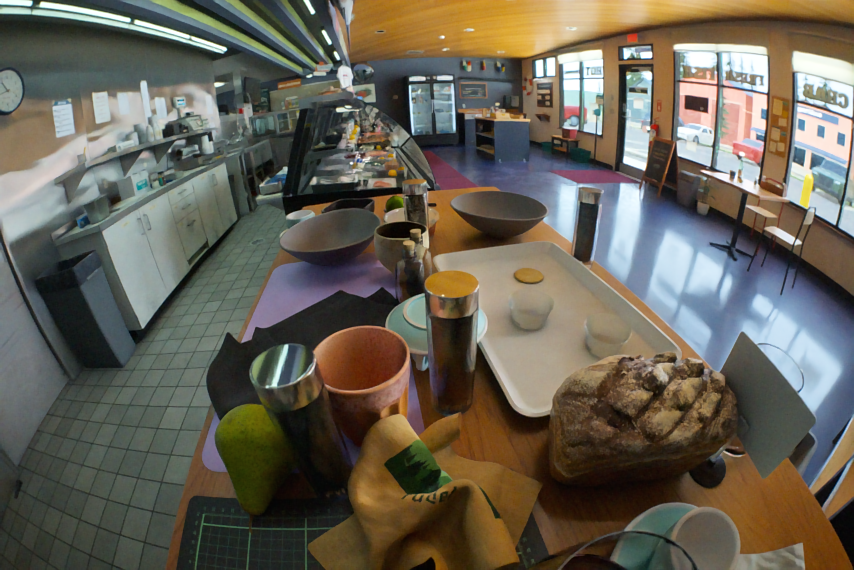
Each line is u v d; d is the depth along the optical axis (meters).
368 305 0.485
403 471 0.214
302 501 0.234
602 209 3.591
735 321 1.590
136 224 1.848
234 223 3.986
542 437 0.281
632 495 0.207
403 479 0.212
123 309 1.739
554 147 7.235
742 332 0.187
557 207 3.670
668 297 1.936
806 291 1.683
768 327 1.455
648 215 3.404
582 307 0.449
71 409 1.230
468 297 0.250
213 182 3.112
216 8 1.786
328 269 0.612
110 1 0.914
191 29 2.032
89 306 1.366
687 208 3.686
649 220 3.255
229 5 1.910
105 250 1.528
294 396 0.177
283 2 2.296
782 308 1.580
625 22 3.520
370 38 5.452
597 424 0.193
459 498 0.193
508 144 6.139
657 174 4.063
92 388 1.418
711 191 3.431
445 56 7.917
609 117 5.389
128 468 1.006
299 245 0.629
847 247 1.341
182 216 2.526
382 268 0.600
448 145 8.807
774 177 2.281
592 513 0.203
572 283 0.507
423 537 0.197
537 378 0.343
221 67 4.465
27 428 0.912
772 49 1.611
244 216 4.283
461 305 0.251
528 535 0.197
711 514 0.127
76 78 1.352
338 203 0.832
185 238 2.569
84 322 1.402
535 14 3.967
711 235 2.849
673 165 3.900
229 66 4.582
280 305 0.513
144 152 2.532
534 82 7.909
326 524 0.216
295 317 0.473
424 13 4.140
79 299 1.324
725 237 2.794
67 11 0.819
